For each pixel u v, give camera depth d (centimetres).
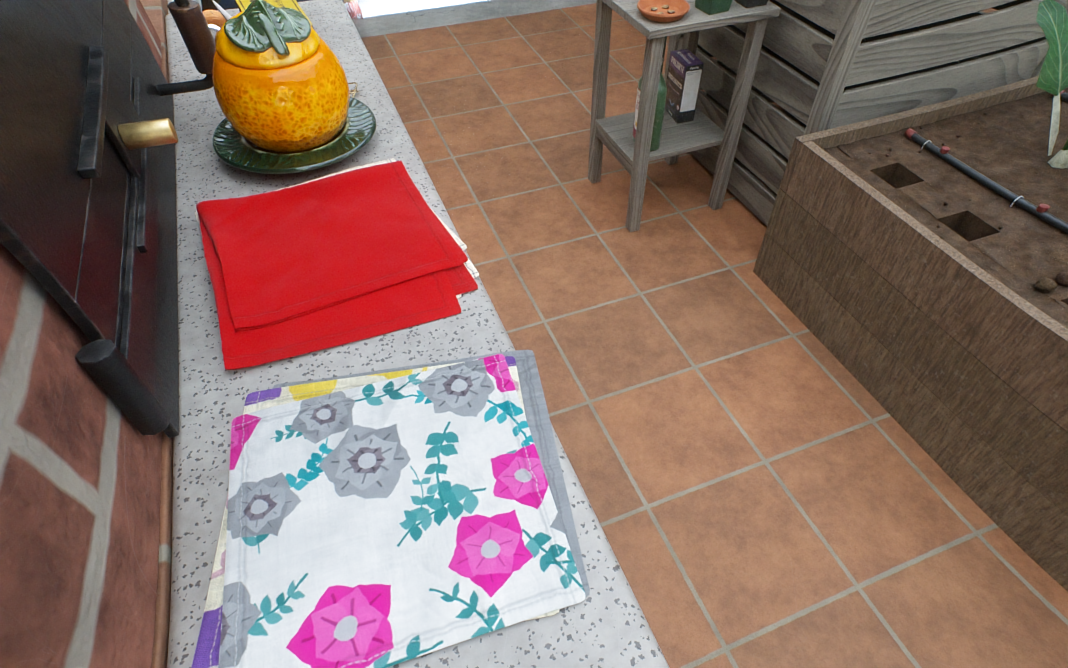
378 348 42.6
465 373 40.7
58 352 28.9
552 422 150.0
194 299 45.7
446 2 330.3
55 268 28.7
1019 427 122.3
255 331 42.7
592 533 33.7
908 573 126.3
